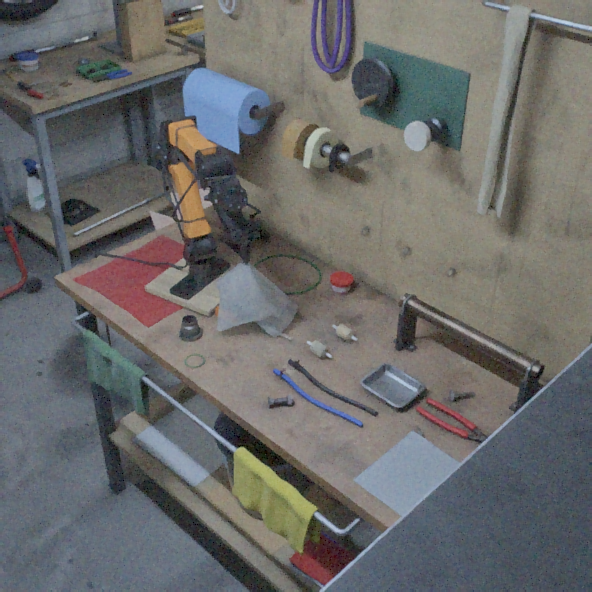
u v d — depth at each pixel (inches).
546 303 72.61
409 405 73.70
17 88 135.76
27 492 110.94
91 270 91.44
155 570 100.89
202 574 100.44
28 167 154.43
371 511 63.88
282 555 89.61
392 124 76.69
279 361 78.66
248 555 89.59
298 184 90.52
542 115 65.16
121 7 141.69
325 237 90.95
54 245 149.13
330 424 71.70
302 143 81.36
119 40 151.71
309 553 88.33
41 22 149.85
